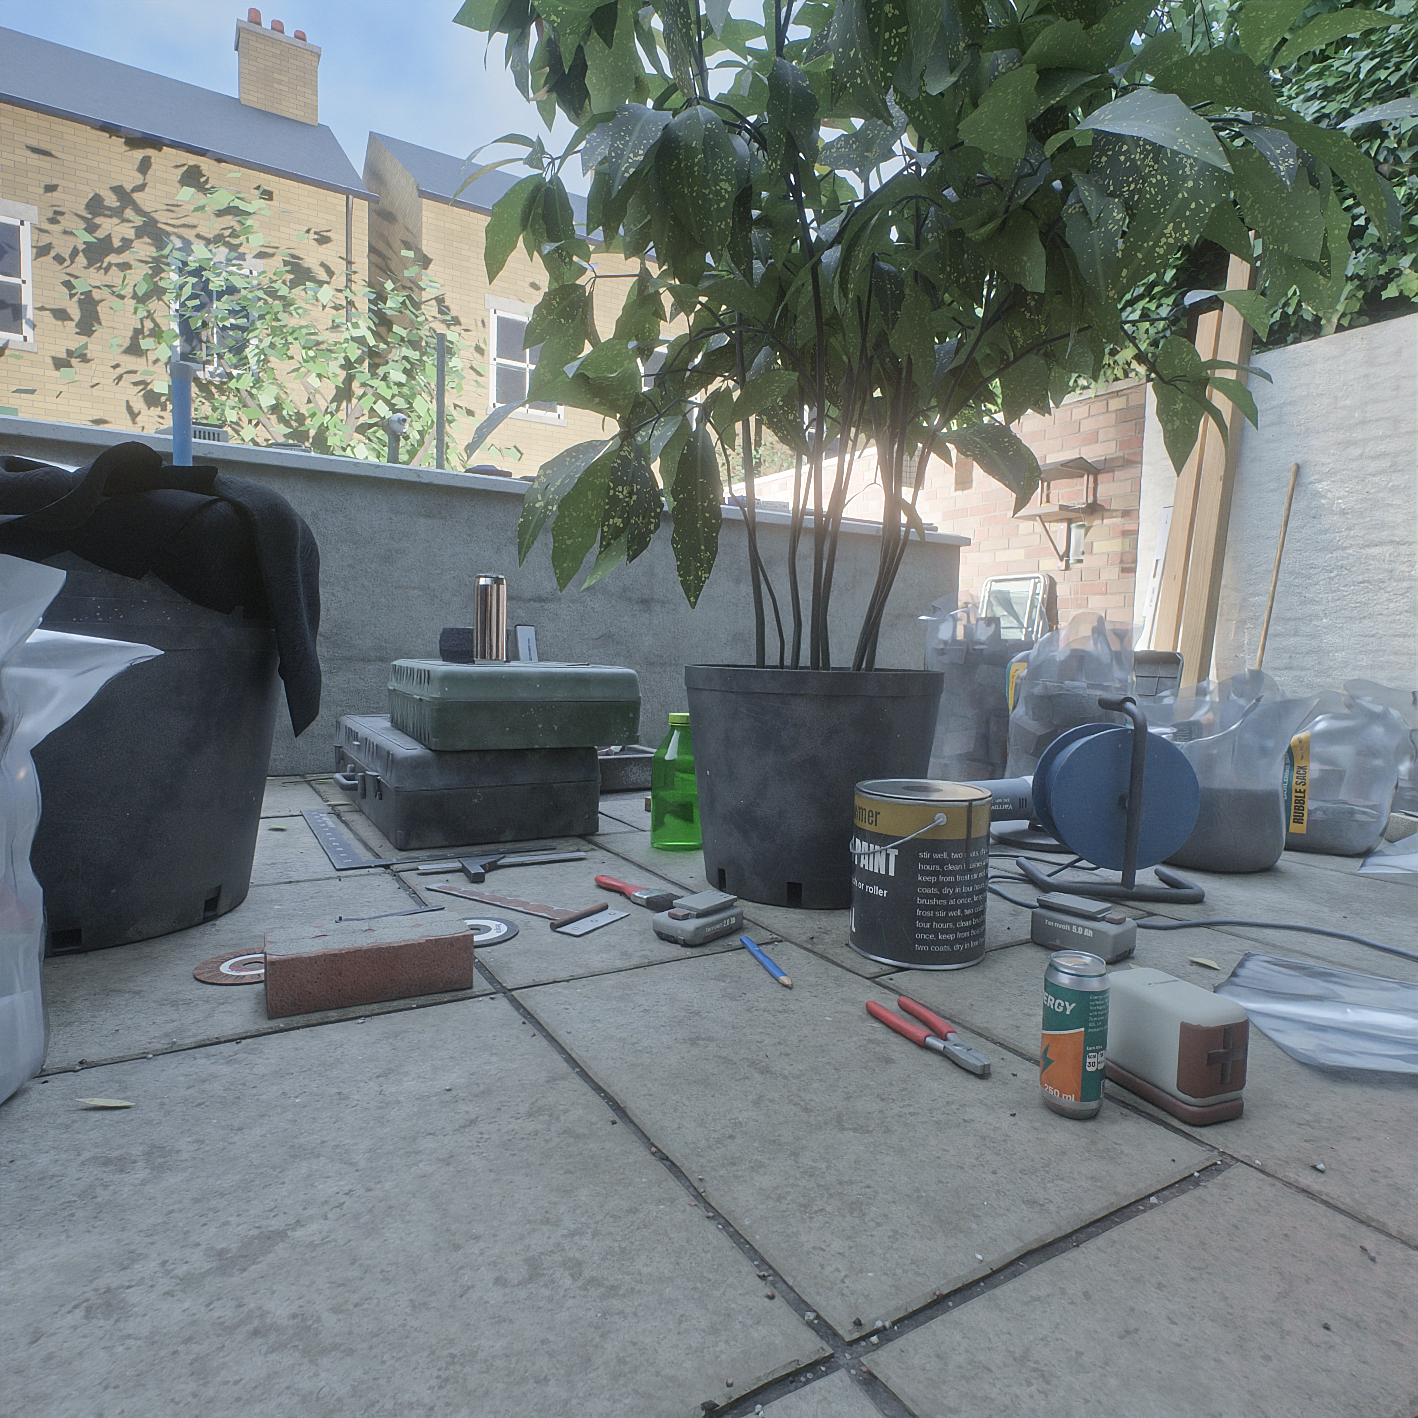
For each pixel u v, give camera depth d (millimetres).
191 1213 613
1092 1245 601
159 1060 829
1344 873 1699
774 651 3481
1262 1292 561
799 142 1097
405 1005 973
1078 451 4929
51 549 993
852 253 1107
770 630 3461
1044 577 5071
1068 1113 762
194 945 1143
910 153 1167
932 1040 885
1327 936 1299
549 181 1428
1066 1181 673
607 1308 531
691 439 1061
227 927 1221
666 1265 569
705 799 1459
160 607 1091
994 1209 636
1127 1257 589
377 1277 552
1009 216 1093
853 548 3649
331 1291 540
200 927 1218
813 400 1746
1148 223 901
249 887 1429
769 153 1097
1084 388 4970
